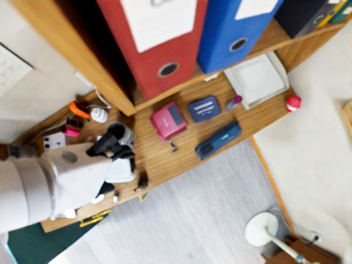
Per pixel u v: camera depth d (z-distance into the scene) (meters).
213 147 0.608
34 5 0.052
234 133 0.629
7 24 0.216
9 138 0.588
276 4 0.134
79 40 0.092
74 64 0.109
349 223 0.544
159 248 1.312
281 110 0.693
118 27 0.099
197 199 1.380
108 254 1.298
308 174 0.857
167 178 0.654
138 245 1.316
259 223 1.299
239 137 0.676
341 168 0.581
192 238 1.325
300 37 0.275
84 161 0.203
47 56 0.381
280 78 0.695
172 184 1.402
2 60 0.277
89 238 1.321
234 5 0.120
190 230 1.338
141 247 1.313
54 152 0.182
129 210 1.368
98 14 0.279
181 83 0.251
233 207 1.364
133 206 1.373
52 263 1.256
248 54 0.262
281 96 0.703
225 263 1.278
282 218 1.334
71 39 0.087
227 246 1.307
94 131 0.684
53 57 0.398
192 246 1.313
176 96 0.704
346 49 0.363
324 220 0.785
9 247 0.373
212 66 0.232
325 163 0.689
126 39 0.114
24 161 0.149
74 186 0.192
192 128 0.683
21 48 0.301
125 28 0.103
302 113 0.741
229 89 0.708
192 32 0.144
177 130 0.671
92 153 0.222
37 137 0.682
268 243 1.298
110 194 0.645
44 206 0.144
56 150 0.187
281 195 1.296
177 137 0.678
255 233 1.284
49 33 0.074
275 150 1.140
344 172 0.565
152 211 1.367
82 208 0.634
